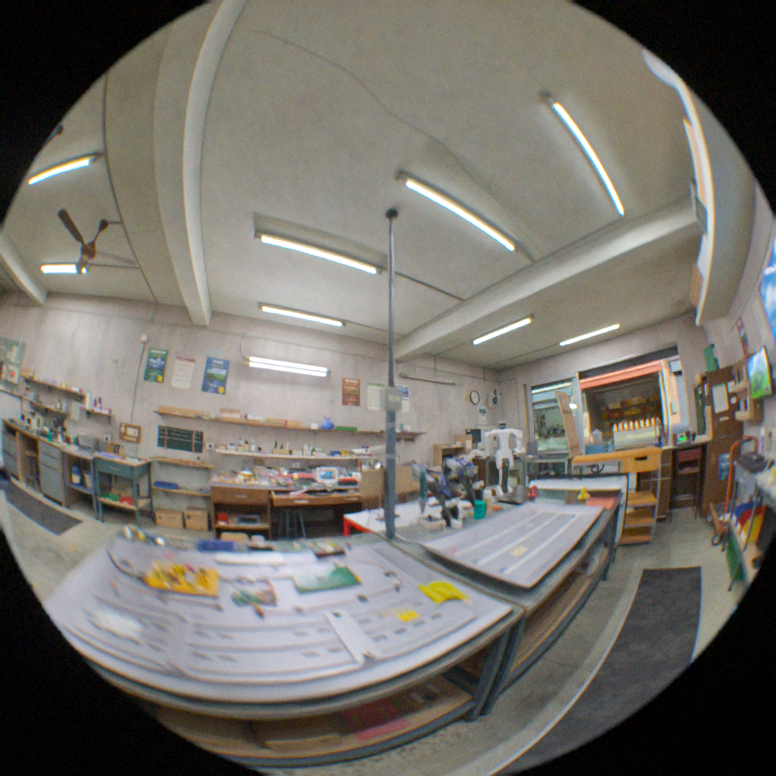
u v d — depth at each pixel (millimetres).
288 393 3343
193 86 329
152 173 831
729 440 839
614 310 2658
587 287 2299
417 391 4500
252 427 2990
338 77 627
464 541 1015
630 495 1740
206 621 288
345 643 338
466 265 2254
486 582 651
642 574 854
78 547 558
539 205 1408
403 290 2741
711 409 1156
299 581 593
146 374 2306
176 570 421
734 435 778
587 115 572
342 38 382
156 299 2411
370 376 4072
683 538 888
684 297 1823
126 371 2133
